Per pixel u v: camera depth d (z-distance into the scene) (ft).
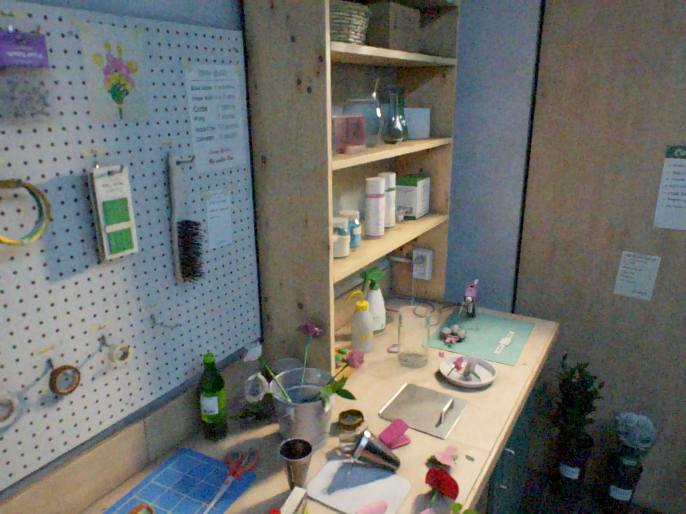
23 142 2.802
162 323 3.816
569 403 6.921
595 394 6.624
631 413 6.829
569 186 6.778
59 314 3.124
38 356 3.052
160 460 4.001
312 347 4.637
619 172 6.435
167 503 3.567
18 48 2.631
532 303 7.443
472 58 6.929
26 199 2.860
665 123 6.056
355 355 4.072
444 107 6.234
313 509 3.514
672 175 6.150
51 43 2.849
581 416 6.791
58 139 2.961
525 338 5.900
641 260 6.560
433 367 5.317
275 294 4.704
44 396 3.121
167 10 3.588
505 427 4.351
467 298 5.969
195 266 3.829
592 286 6.954
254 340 4.969
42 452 3.164
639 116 6.172
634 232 6.522
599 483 7.624
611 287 6.833
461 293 7.912
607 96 6.289
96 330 3.354
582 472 7.271
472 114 7.122
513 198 7.130
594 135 6.472
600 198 6.623
